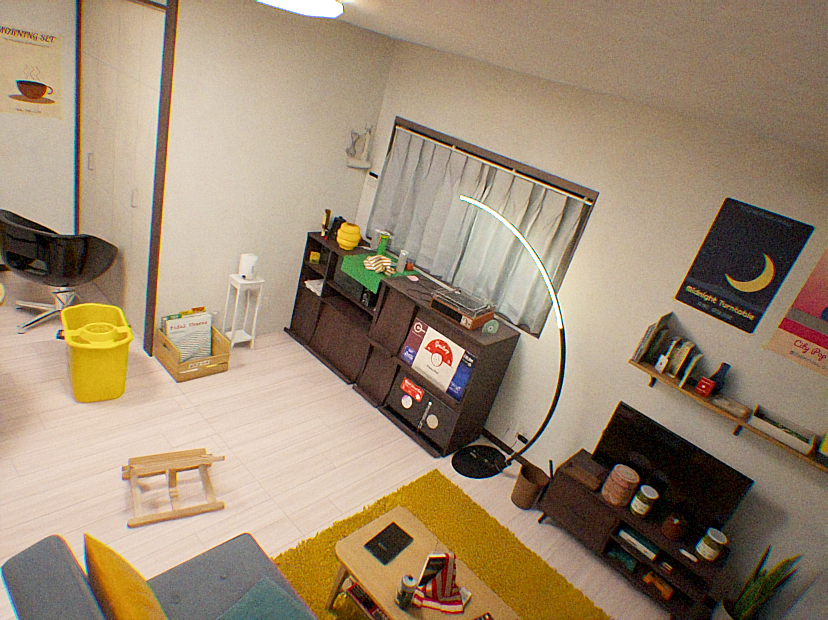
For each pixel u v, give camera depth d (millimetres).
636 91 2118
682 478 2813
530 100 3288
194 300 3730
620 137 2960
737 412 2579
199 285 3703
